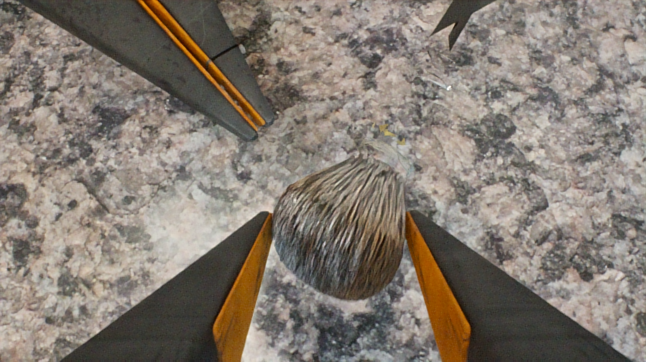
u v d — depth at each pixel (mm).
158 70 131
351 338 213
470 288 99
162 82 133
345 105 241
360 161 155
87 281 221
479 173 231
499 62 245
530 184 229
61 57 251
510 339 80
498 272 107
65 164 236
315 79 245
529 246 221
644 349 209
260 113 144
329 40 250
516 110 238
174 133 239
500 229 224
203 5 134
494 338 81
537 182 229
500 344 79
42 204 231
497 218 225
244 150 236
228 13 255
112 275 222
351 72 245
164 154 236
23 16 257
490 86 242
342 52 248
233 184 232
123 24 127
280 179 232
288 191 153
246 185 231
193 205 229
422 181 230
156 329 85
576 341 78
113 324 88
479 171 231
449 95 241
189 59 136
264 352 212
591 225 223
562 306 214
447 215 226
